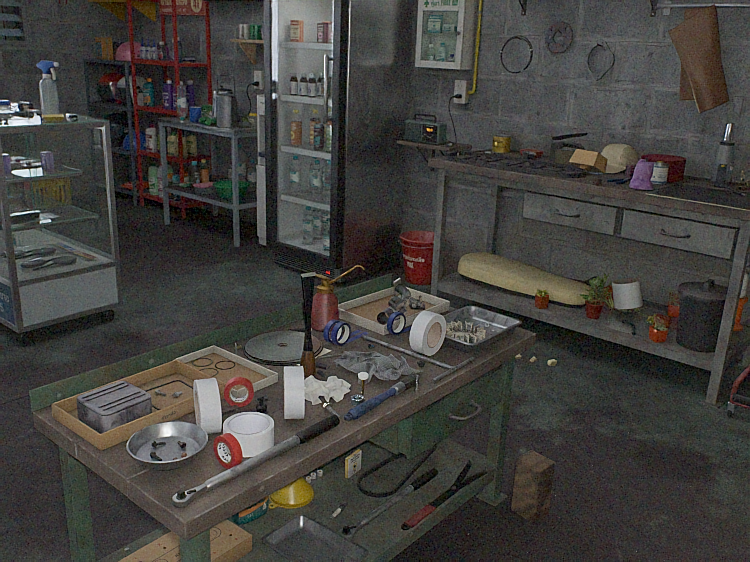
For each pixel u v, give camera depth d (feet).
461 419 6.197
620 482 7.755
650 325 10.568
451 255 14.108
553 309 11.057
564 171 10.570
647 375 10.335
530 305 11.188
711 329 9.563
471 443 8.397
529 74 12.222
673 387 9.997
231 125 15.423
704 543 6.844
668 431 8.835
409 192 14.439
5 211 9.800
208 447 4.760
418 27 12.966
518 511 7.150
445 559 6.496
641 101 11.118
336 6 11.920
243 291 13.069
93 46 19.413
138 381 5.515
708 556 6.669
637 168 9.541
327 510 6.465
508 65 12.441
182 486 4.335
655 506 7.370
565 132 12.026
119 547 6.485
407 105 13.733
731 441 8.664
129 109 18.347
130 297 12.557
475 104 13.029
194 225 17.410
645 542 6.825
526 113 12.412
